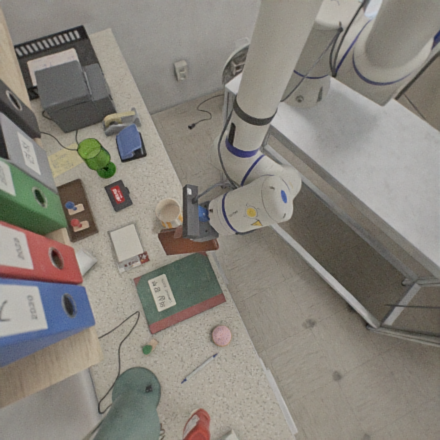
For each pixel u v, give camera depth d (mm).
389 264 1672
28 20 1169
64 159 1044
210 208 616
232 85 965
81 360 374
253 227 578
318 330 1555
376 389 1463
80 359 374
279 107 936
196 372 813
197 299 868
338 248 1703
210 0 1420
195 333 853
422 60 598
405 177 853
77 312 350
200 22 1508
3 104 400
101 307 877
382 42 519
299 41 398
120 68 1185
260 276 1650
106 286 898
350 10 687
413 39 472
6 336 223
